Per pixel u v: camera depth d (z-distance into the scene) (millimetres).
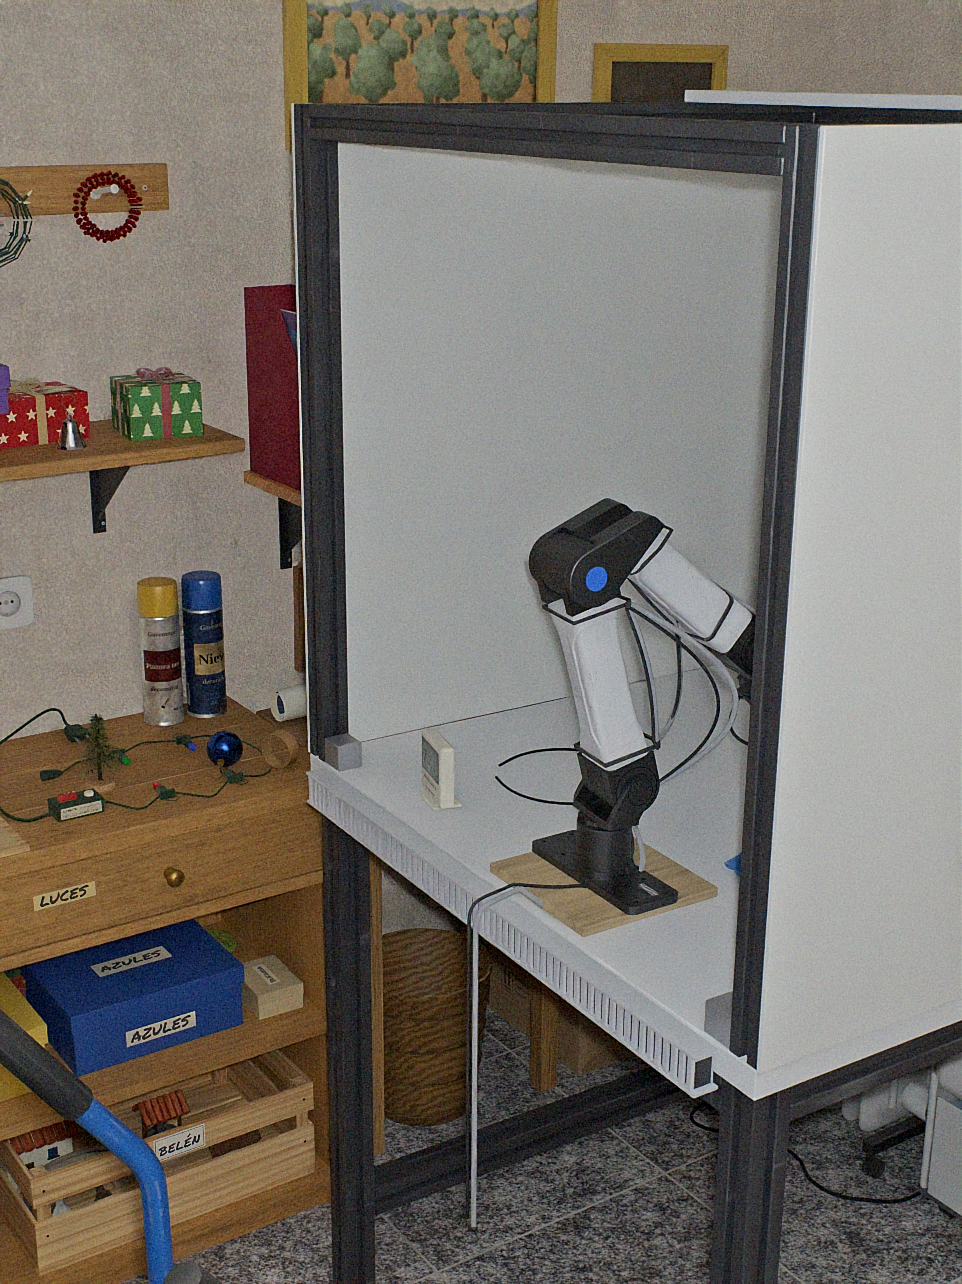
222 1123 2679
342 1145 2482
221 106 2652
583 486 2456
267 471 2788
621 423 2461
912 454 1473
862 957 1623
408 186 2176
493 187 2242
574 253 2338
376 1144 2972
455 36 2835
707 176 2423
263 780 2569
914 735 1575
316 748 2316
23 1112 2474
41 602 2705
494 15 2864
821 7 3112
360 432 2236
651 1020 1685
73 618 2743
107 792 2522
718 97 2304
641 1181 2917
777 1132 1652
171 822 2439
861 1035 1664
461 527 2362
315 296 2105
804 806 1522
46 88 2495
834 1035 1633
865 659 1512
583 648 1823
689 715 2478
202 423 2562
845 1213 2839
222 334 2756
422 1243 2759
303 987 2788
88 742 2520
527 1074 3226
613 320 2404
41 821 2423
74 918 2410
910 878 1629
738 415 2575
